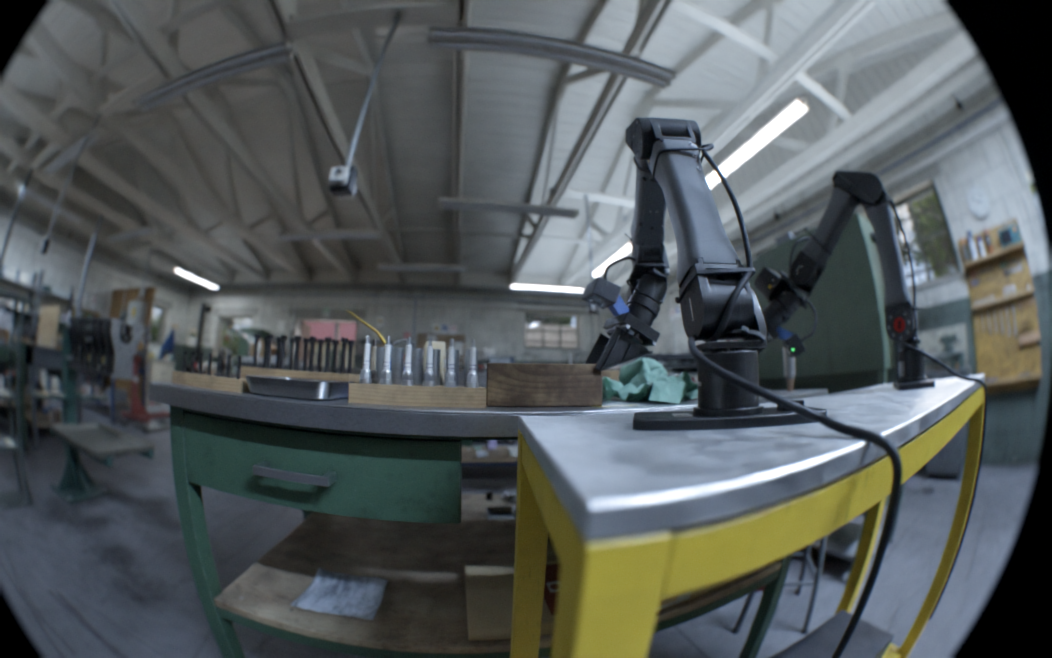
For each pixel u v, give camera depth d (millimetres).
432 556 723
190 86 1172
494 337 7114
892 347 661
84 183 2347
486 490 2454
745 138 3337
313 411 399
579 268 6122
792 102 1344
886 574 419
